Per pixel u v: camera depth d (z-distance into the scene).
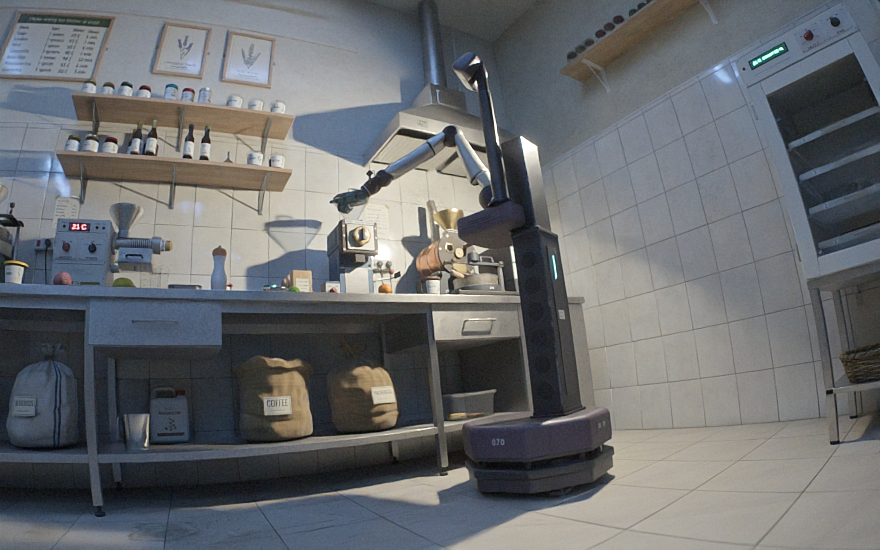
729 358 1.980
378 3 3.111
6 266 1.168
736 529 0.780
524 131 3.344
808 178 1.280
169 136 2.115
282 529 1.199
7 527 0.867
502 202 1.598
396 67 3.051
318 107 2.646
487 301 2.189
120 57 2.015
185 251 2.056
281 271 2.308
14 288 1.133
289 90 2.563
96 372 1.697
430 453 2.507
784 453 1.225
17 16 1.648
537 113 3.221
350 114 2.758
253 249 2.252
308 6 2.775
